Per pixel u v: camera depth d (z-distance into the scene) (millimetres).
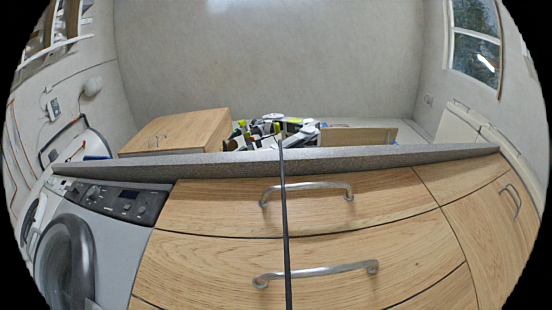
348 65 1676
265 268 204
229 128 1584
